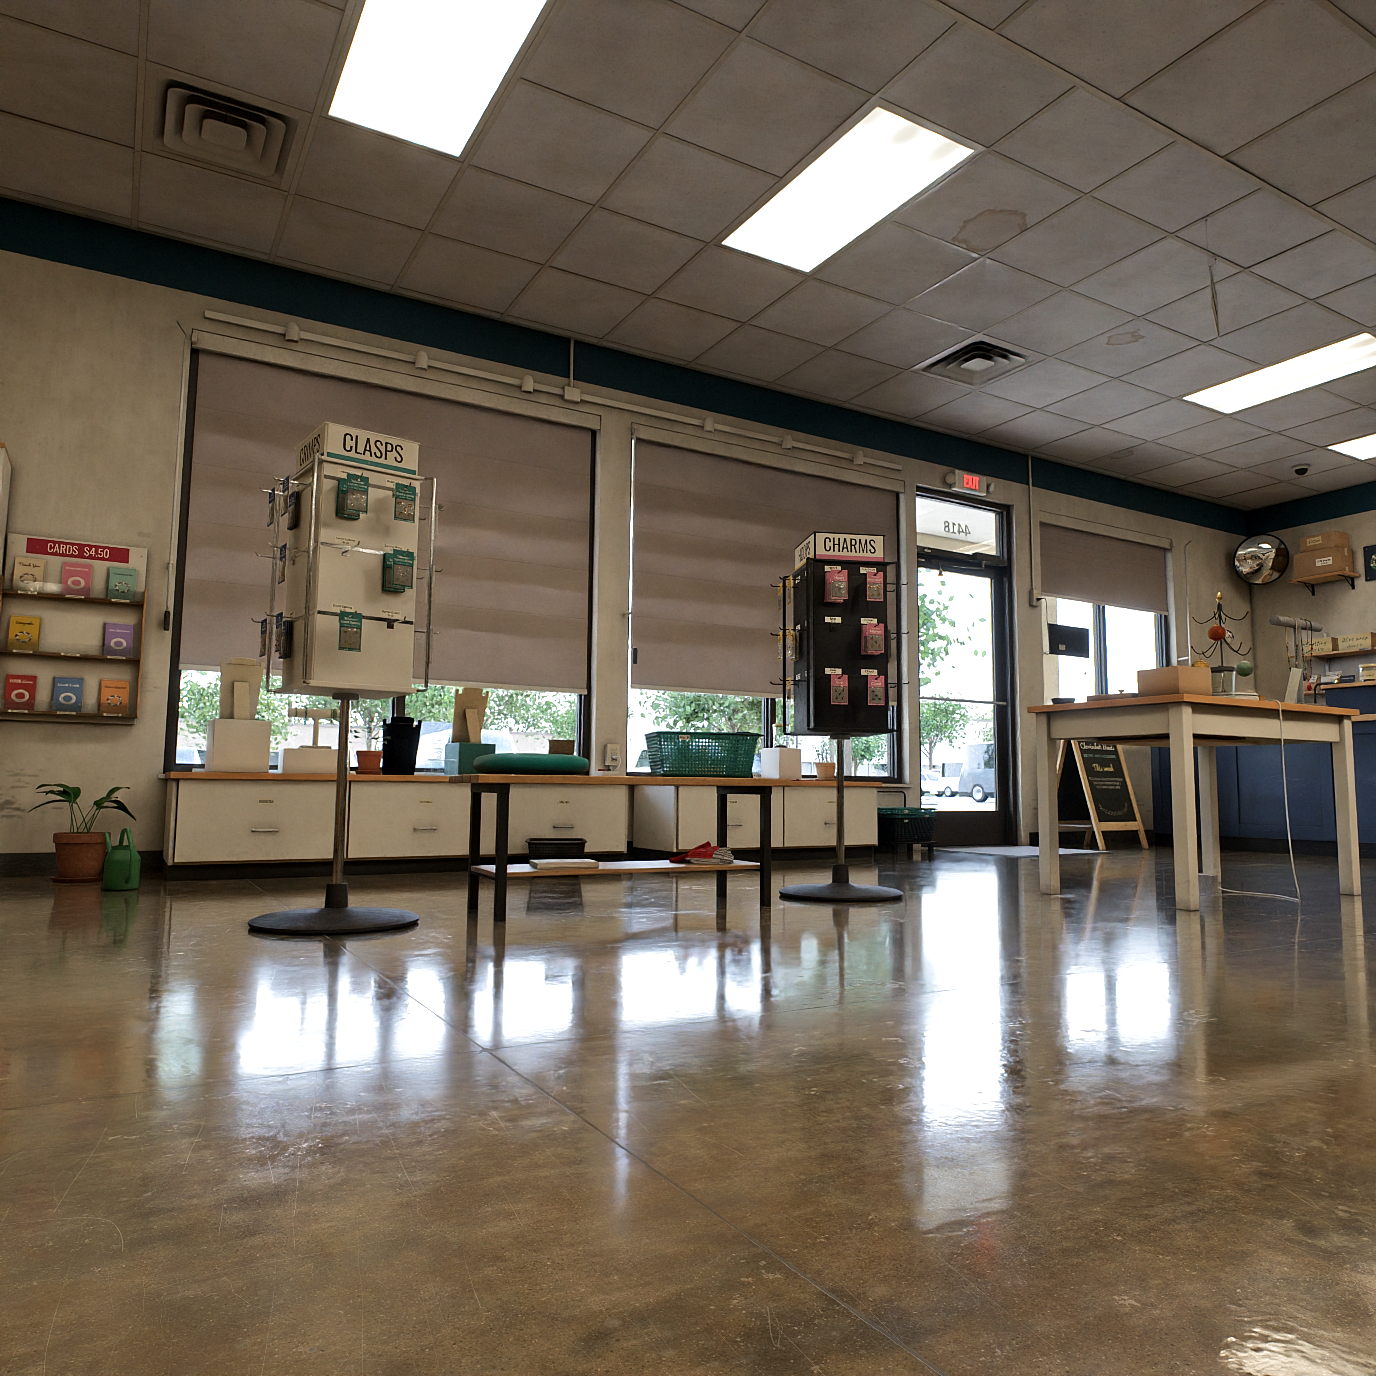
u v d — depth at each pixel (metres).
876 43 3.505
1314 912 3.433
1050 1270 0.855
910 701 6.980
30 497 4.426
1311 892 4.122
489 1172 1.064
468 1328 0.755
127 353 4.671
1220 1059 1.536
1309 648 8.509
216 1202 0.977
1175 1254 0.885
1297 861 5.980
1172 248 4.818
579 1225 0.937
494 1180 1.042
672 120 3.926
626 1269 0.852
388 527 2.990
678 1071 1.453
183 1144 1.134
